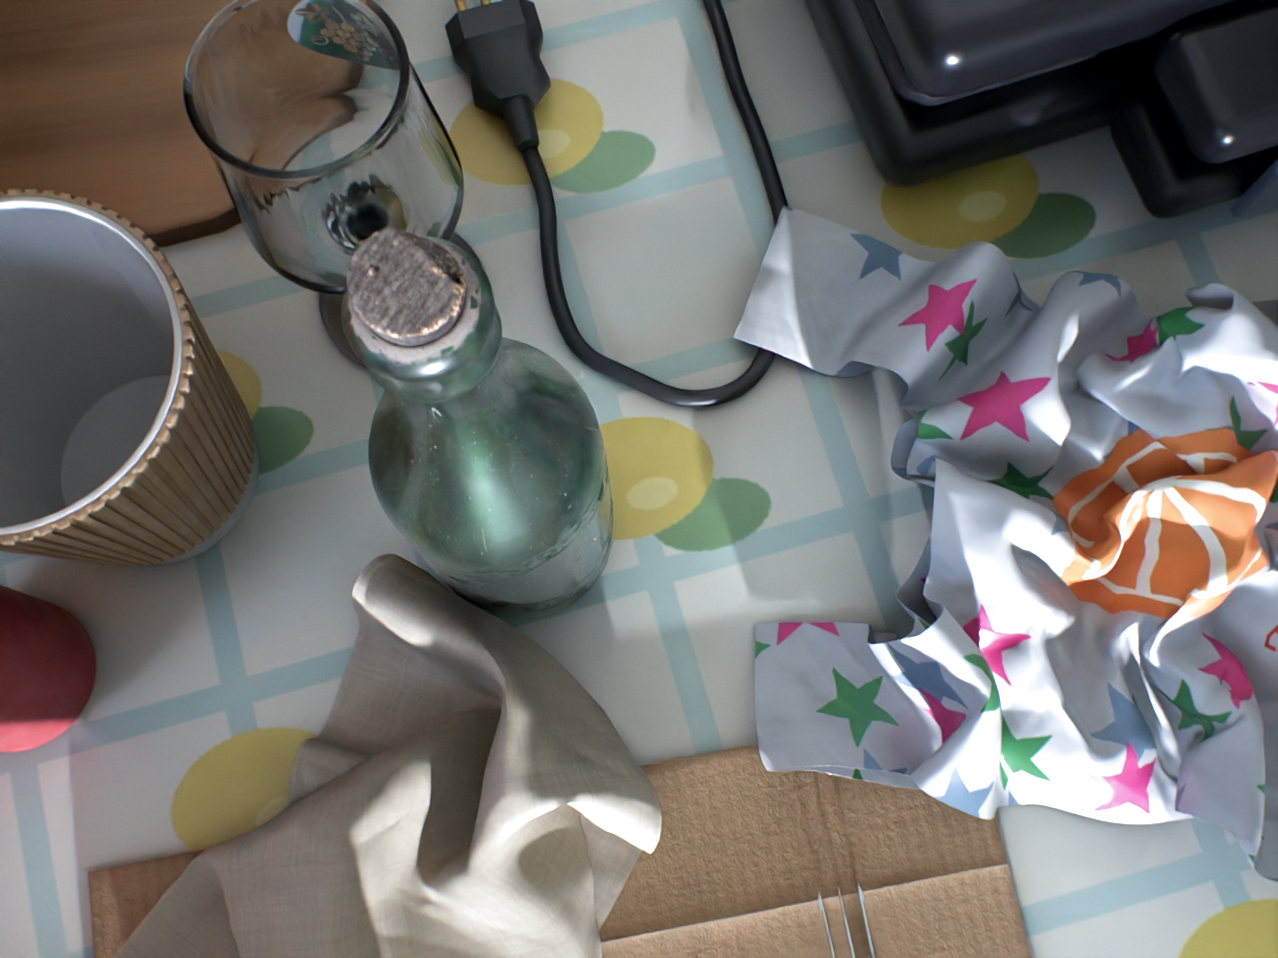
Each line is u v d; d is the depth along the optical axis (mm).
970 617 380
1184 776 380
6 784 412
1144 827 402
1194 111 381
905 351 407
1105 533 390
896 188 459
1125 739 384
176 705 417
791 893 395
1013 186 458
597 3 481
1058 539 378
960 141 424
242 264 456
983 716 356
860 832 399
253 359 447
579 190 461
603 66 474
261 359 447
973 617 380
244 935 374
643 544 428
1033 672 380
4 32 469
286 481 436
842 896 394
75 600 427
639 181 462
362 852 372
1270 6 383
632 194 460
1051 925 395
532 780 362
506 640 383
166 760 413
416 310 221
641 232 457
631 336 447
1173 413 388
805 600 422
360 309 221
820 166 462
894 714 405
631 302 450
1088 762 381
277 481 436
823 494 431
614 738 400
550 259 446
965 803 365
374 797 375
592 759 381
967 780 363
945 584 382
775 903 394
